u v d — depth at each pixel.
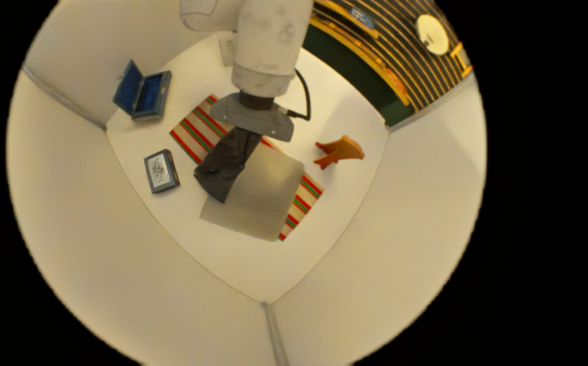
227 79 0.511
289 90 0.505
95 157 0.299
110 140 0.442
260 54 0.123
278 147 0.447
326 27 0.772
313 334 0.108
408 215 0.183
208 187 0.335
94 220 0.165
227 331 0.138
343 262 0.274
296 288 0.317
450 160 0.099
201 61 0.536
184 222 0.385
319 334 0.099
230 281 0.339
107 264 0.117
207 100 0.483
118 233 0.204
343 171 0.434
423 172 0.197
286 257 0.364
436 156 0.160
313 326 0.135
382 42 0.579
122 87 0.337
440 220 0.074
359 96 0.523
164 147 0.441
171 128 0.458
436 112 0.188
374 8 0.395
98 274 0.082
